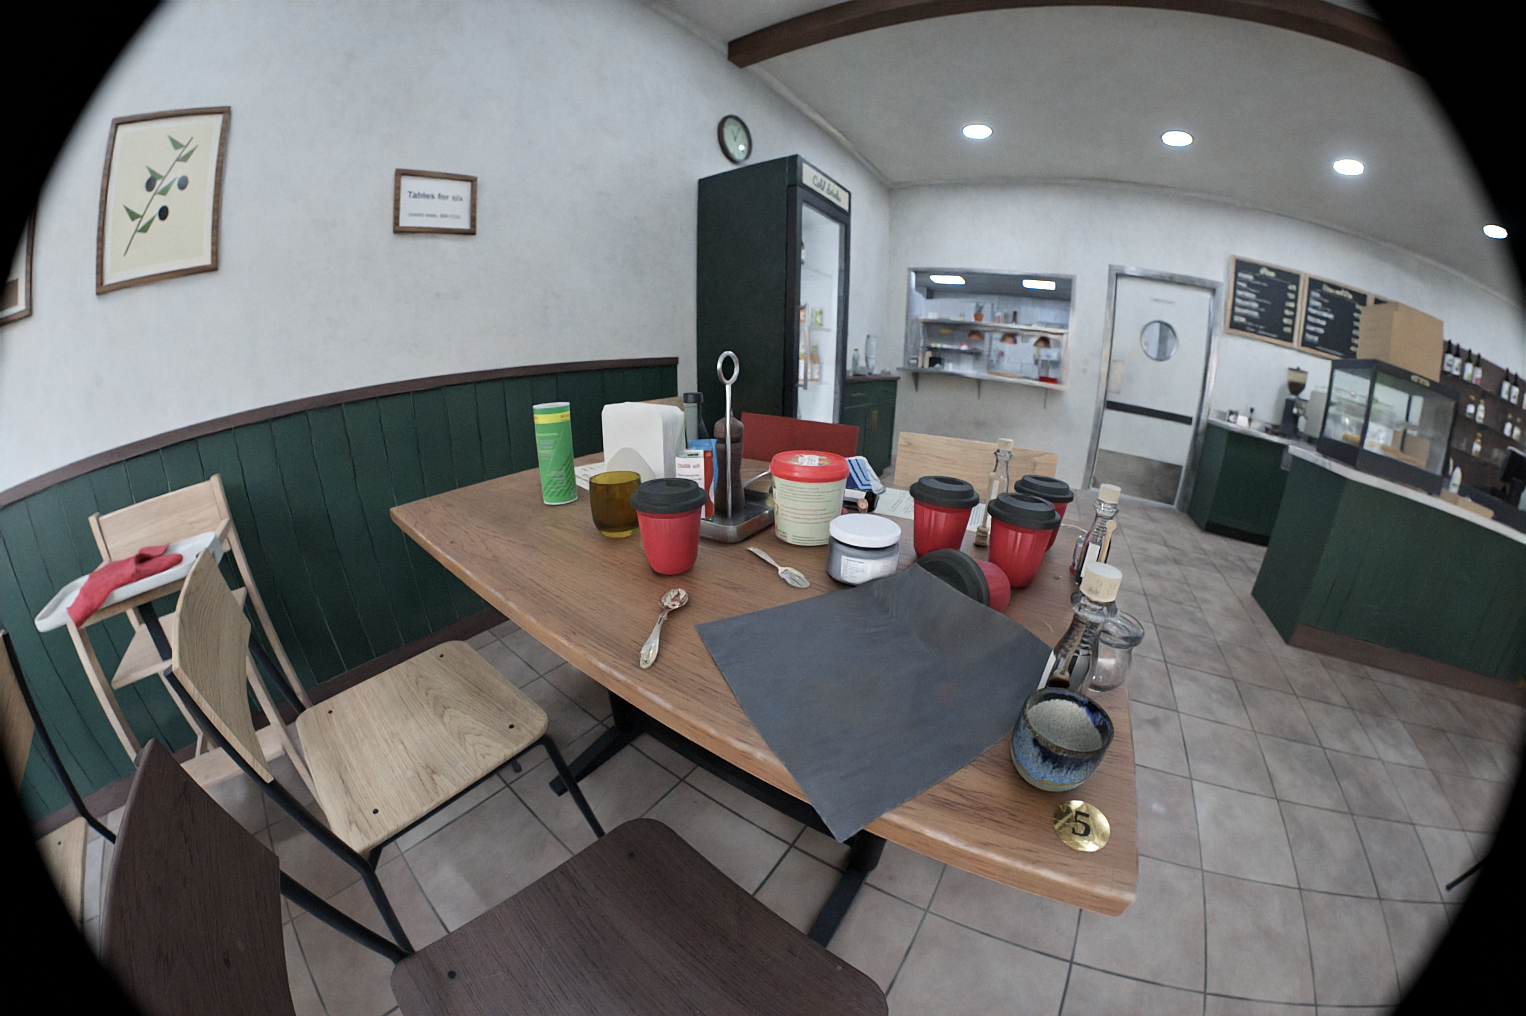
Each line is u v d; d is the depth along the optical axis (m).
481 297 1.366
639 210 1.810
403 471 1.279
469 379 1.398
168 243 0.471
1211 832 0.732
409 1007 0.238
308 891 0.227
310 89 0.618
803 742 0.311
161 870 0.088
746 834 0.940
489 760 0.585
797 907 0.767
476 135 1.123
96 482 0.436
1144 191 2.670
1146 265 2.904
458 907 0.665
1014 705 0.335
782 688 0.367
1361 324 0.990
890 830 0.252
